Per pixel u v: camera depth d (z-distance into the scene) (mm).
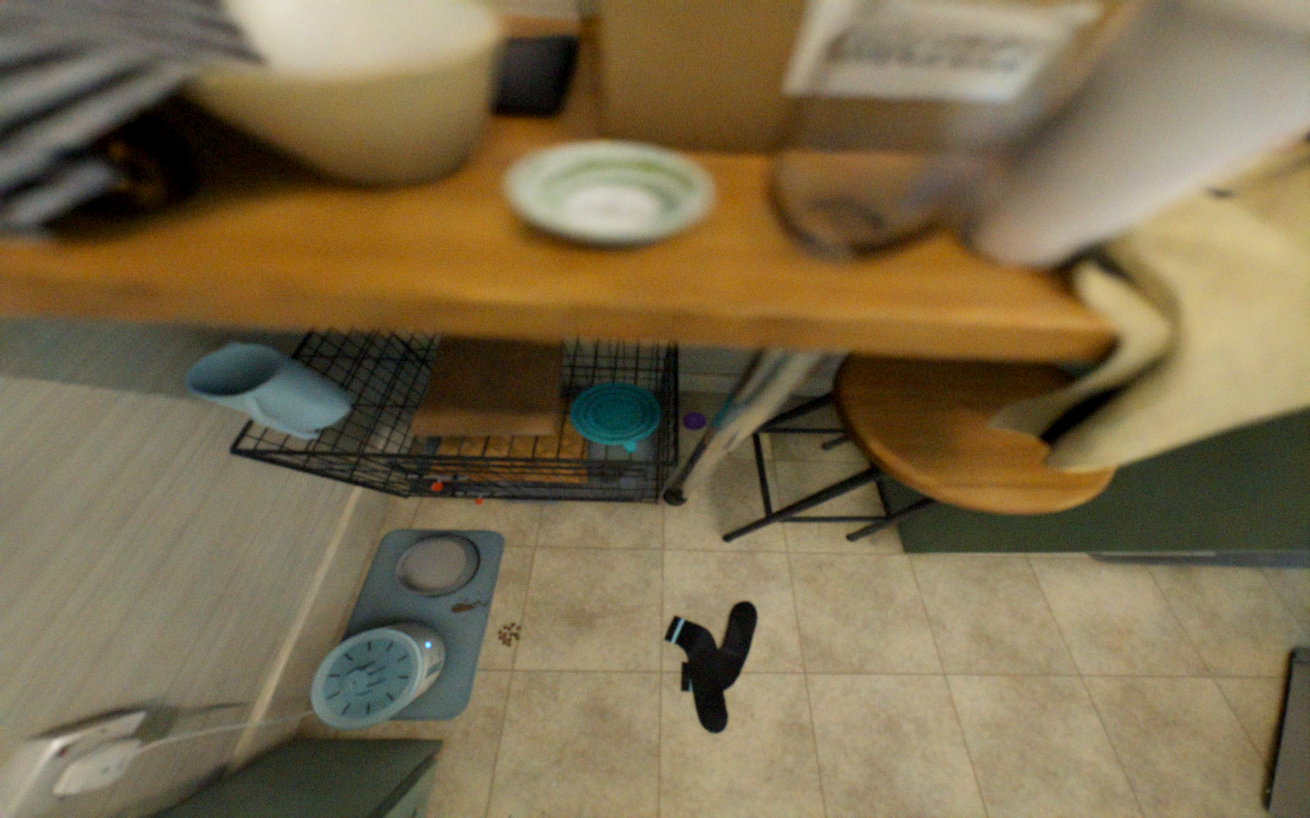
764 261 198
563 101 283
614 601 886
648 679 812
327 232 192
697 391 1202
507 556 924
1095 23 194
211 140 230
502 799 706
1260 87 121
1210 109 129
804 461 1098
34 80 127
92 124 133
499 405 574
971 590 939
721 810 714
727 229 211
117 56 132
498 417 552
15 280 169
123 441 476
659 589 904
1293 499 407
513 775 724
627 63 203
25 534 403
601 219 196
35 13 130
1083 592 951
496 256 189
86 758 429
